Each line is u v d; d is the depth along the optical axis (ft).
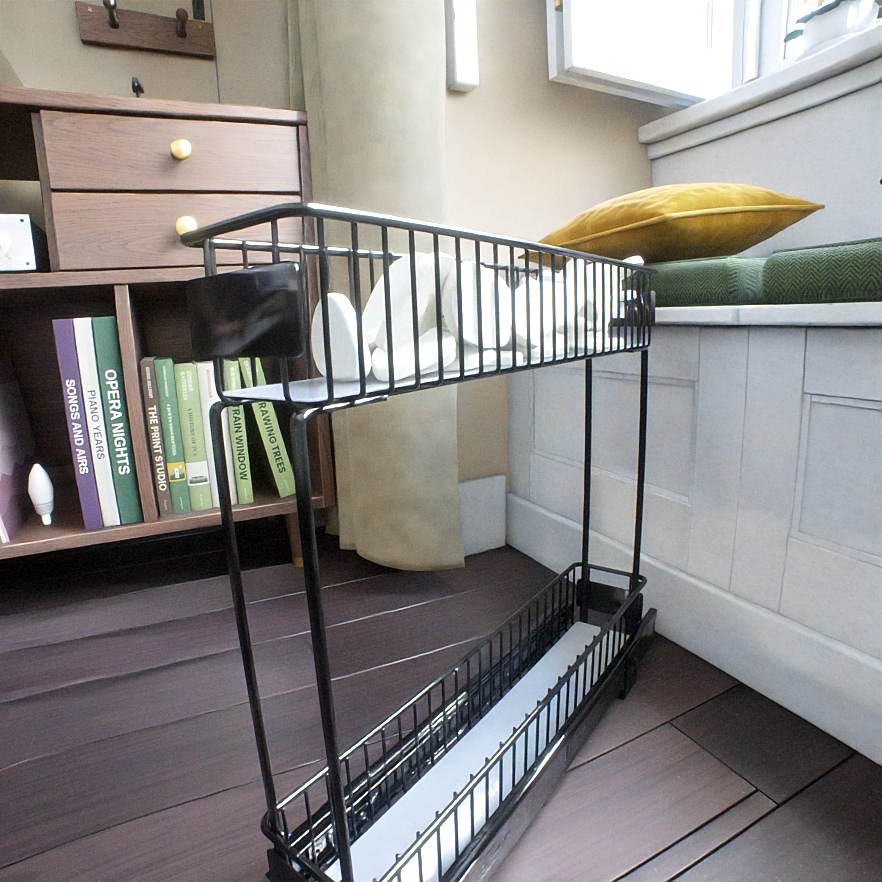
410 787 1.637
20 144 2.675
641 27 2.850
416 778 1.673
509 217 3.186
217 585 3.075
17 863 1.406
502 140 3.089
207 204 2.629
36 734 1.877
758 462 1.901
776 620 1.856
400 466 2.764
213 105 2.537
